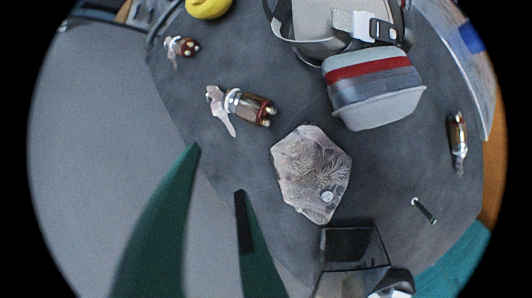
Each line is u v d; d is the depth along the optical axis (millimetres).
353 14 53
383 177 146
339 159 149
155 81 230
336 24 60
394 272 139
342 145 157
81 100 108
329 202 160
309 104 161
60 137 61
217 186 217
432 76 98
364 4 51
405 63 58
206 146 210
